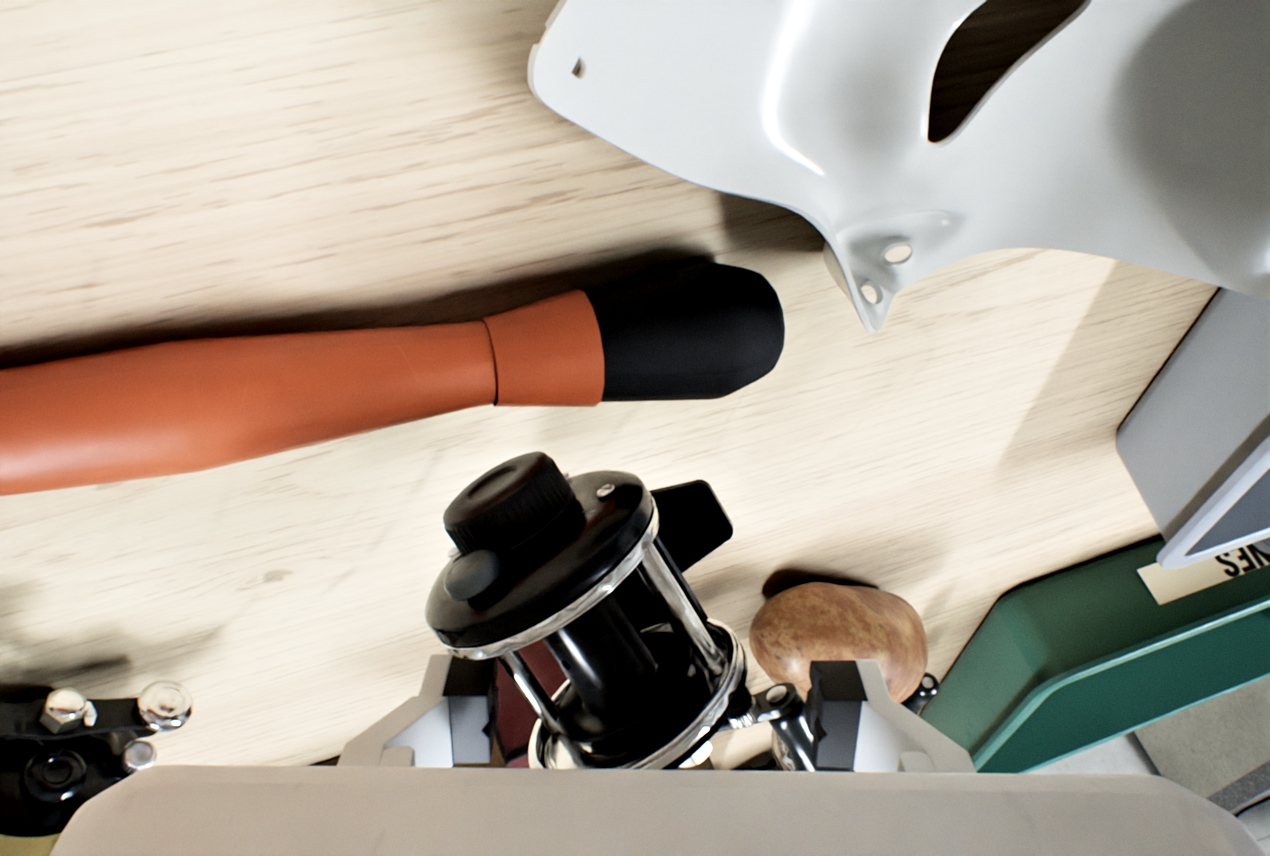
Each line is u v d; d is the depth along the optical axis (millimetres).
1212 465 370
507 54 186
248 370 202
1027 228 253
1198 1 205
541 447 289
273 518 271
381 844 173
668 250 242
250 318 214
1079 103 229
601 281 243
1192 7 207
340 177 194
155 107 170
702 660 230
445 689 224
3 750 275
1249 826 2245
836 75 205
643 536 212
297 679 347
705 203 234
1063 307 329
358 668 357
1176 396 381
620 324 224
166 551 266
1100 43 215
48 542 247
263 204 193
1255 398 344
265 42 168
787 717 244
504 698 338
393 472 274
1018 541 492
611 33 167
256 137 181
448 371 216
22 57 157
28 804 270
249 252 200
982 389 354
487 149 201
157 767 189
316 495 270
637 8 169
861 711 224
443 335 218
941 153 217
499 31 181
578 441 293
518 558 212
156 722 286
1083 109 230
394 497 283
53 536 246
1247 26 208
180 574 277
